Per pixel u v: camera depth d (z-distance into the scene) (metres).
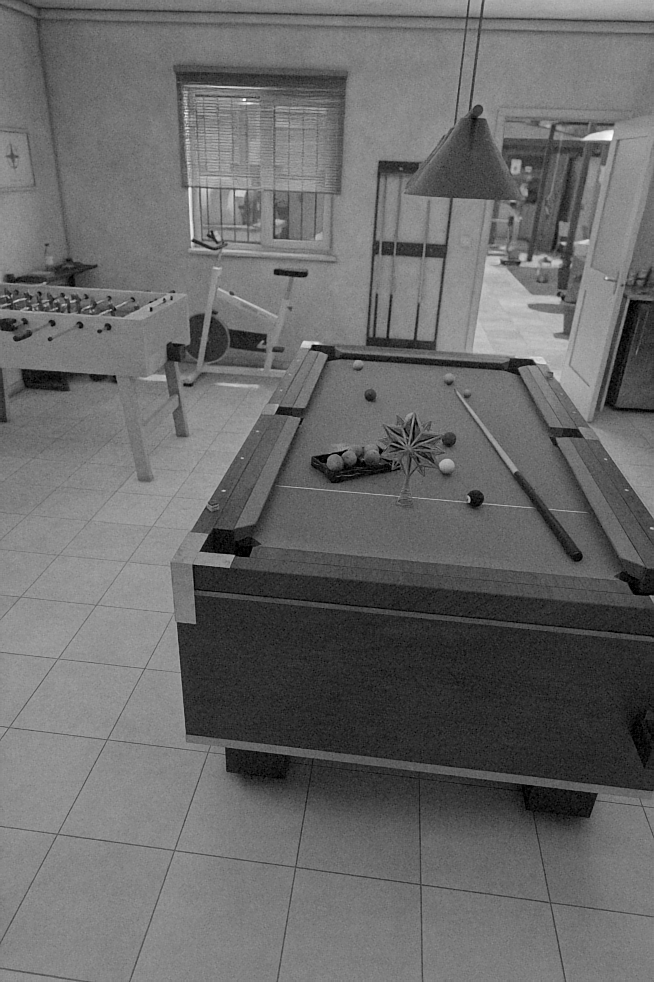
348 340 5.631
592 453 2.165
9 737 2.053
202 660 1.612
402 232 5.188
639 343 4.812
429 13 4.409
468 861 1.743
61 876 1.665
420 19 4.509
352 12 4.474
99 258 5.564
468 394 2.754
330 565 1.502
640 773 1.611
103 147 5.164
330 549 1.565
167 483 3.693
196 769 1.972
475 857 1.754
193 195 5.335
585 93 4.631
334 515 1.798
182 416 4.253
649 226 4.964
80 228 5.469
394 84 4.742
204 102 4.919
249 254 5.365
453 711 1.591
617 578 1.601
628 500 1.859
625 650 1.450
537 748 1.614
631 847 1.797
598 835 1.826
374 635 1.514
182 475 3.794
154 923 1.571
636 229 4.244
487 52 4.590
